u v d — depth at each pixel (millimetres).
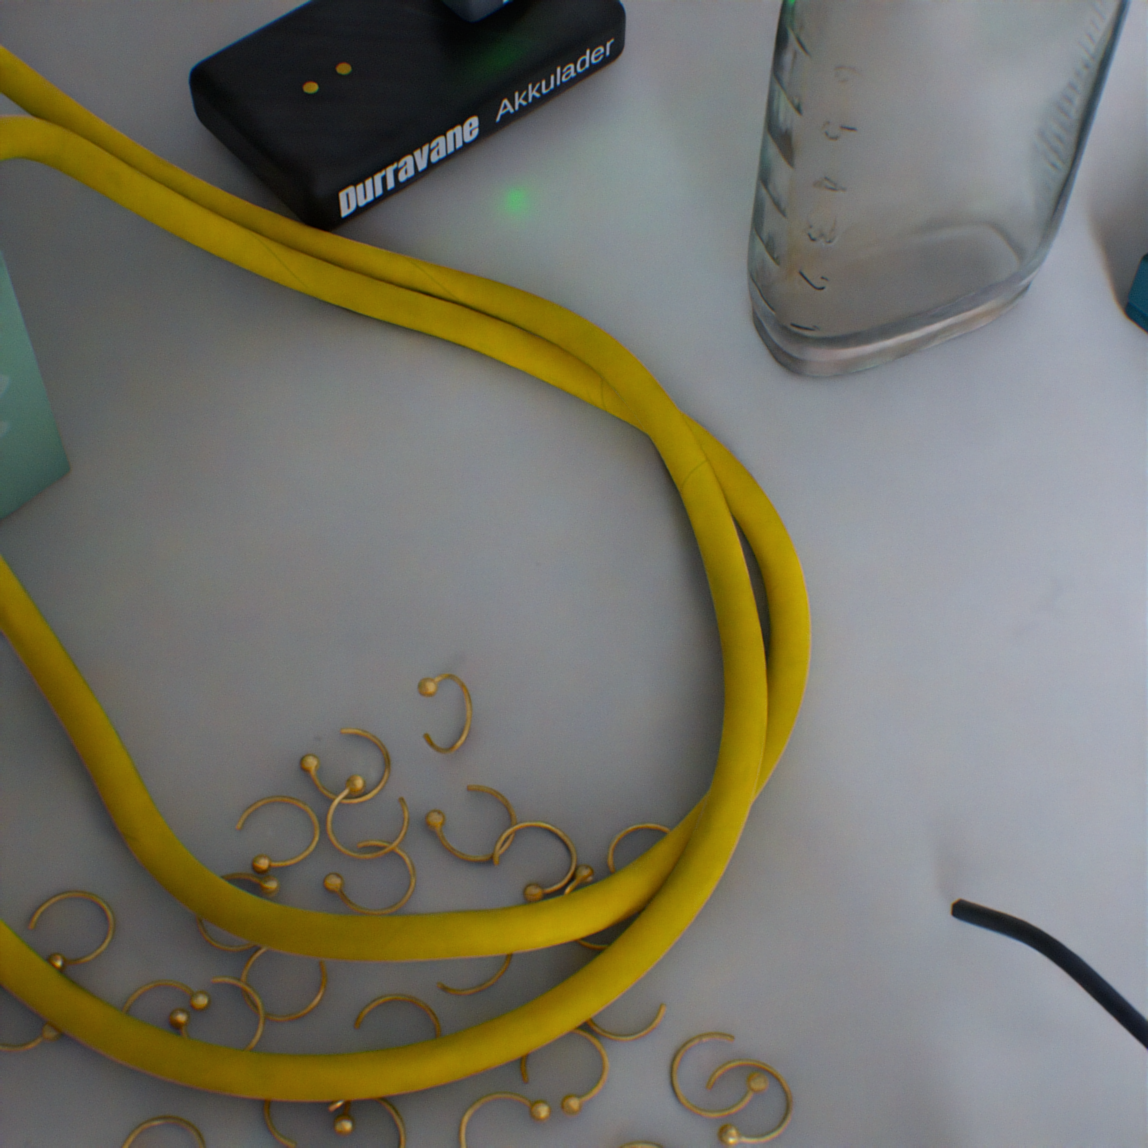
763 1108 331
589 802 358
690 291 415
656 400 384
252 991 337
